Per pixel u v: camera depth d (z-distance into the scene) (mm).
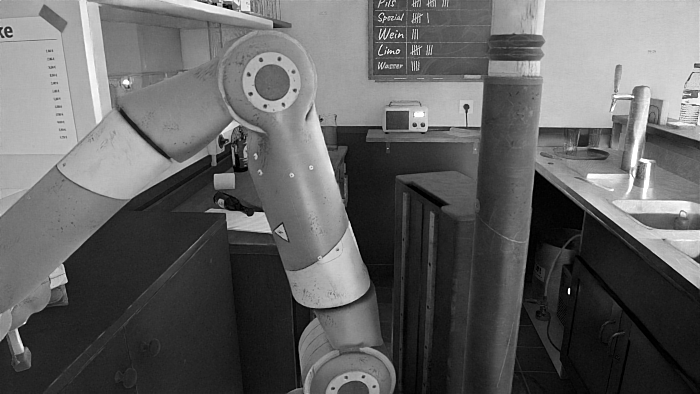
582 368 1916
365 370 589
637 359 1481
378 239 3170
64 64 705
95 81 724
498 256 452
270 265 1488
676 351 1289
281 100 481
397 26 2764
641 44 2691
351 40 2819
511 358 492
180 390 1097
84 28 692
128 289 944
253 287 1515
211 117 470
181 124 460
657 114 2427
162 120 453
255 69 464
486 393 497
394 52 2808
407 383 726
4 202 1000
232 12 1351
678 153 2211
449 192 612
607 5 2647
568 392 2098
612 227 1622
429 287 600
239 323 1558
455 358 579
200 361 1217
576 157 2519
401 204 684
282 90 479
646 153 2496
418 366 676
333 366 583
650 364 1389
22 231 436
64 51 700
